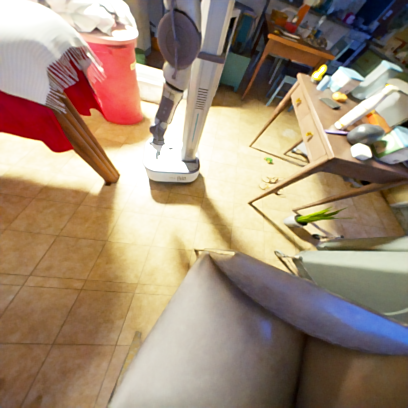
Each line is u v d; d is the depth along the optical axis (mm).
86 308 768
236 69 2031
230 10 392
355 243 891
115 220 1011
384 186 780
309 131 771
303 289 362
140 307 816
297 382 456
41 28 370
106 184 1121
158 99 1795
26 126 479
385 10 2868
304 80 966
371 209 1629
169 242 1015
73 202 1011
